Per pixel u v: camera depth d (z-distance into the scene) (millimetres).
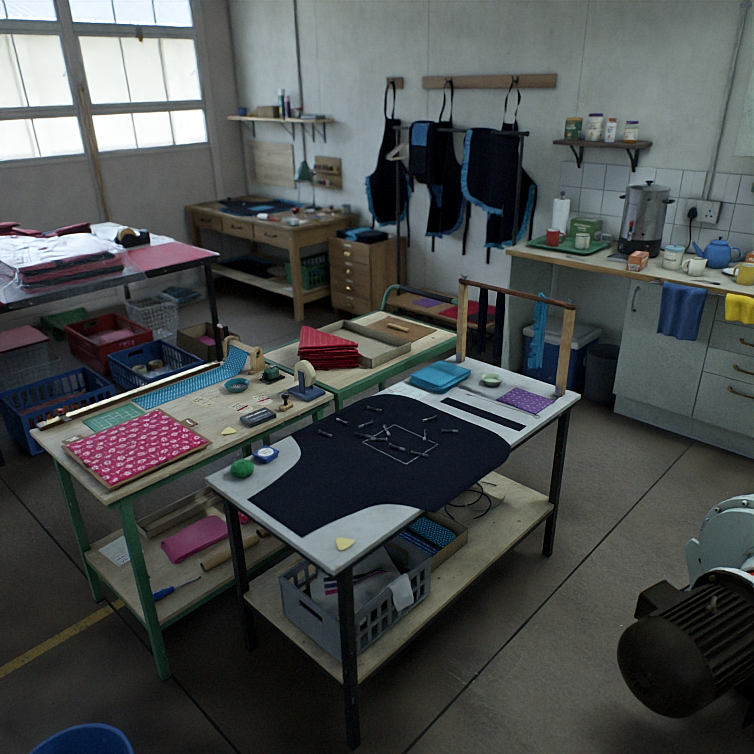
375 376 2507
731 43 3198
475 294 4865
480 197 4216
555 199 4008
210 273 3967
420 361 2700
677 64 3397
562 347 2281
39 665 2214
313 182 5609
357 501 1797
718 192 3452
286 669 2179
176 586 2176
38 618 2410
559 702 2044
